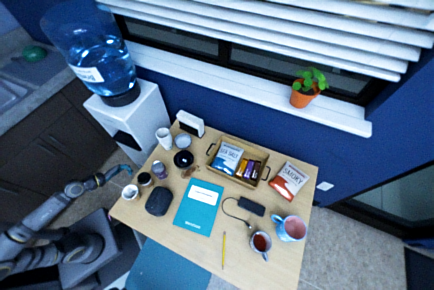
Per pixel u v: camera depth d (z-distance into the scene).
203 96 1.099
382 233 1.508
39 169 1.248
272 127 1.056
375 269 1.380
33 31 1.330
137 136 1.097
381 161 0.914
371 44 0.598
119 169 0.856
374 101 0.753
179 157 1.019
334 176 1.174
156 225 0.869
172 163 1.039
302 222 0.769
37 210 0.632
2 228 0.704
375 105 0.734
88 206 1.637
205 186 0.958
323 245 1.466
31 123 1.109
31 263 0.666
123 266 1.195
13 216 1.204
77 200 1.666
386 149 0.845
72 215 1.598
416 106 0.649
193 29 0.801
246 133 1.211
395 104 0.674
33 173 1.222
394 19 0.522
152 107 1.129
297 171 0.975
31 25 1.279
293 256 0.800
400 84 0.630
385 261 1.407
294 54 0.704
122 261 1.209
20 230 0.598
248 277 0.762
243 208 0.901
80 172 1.563
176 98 1.234
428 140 0.728
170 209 0.907
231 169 0.978
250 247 0.819
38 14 1.148
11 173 1.108
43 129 1.182
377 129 0.784
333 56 0.655
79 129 1.412
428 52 0.557
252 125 1.119
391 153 0.851
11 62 1.258
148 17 0.854
